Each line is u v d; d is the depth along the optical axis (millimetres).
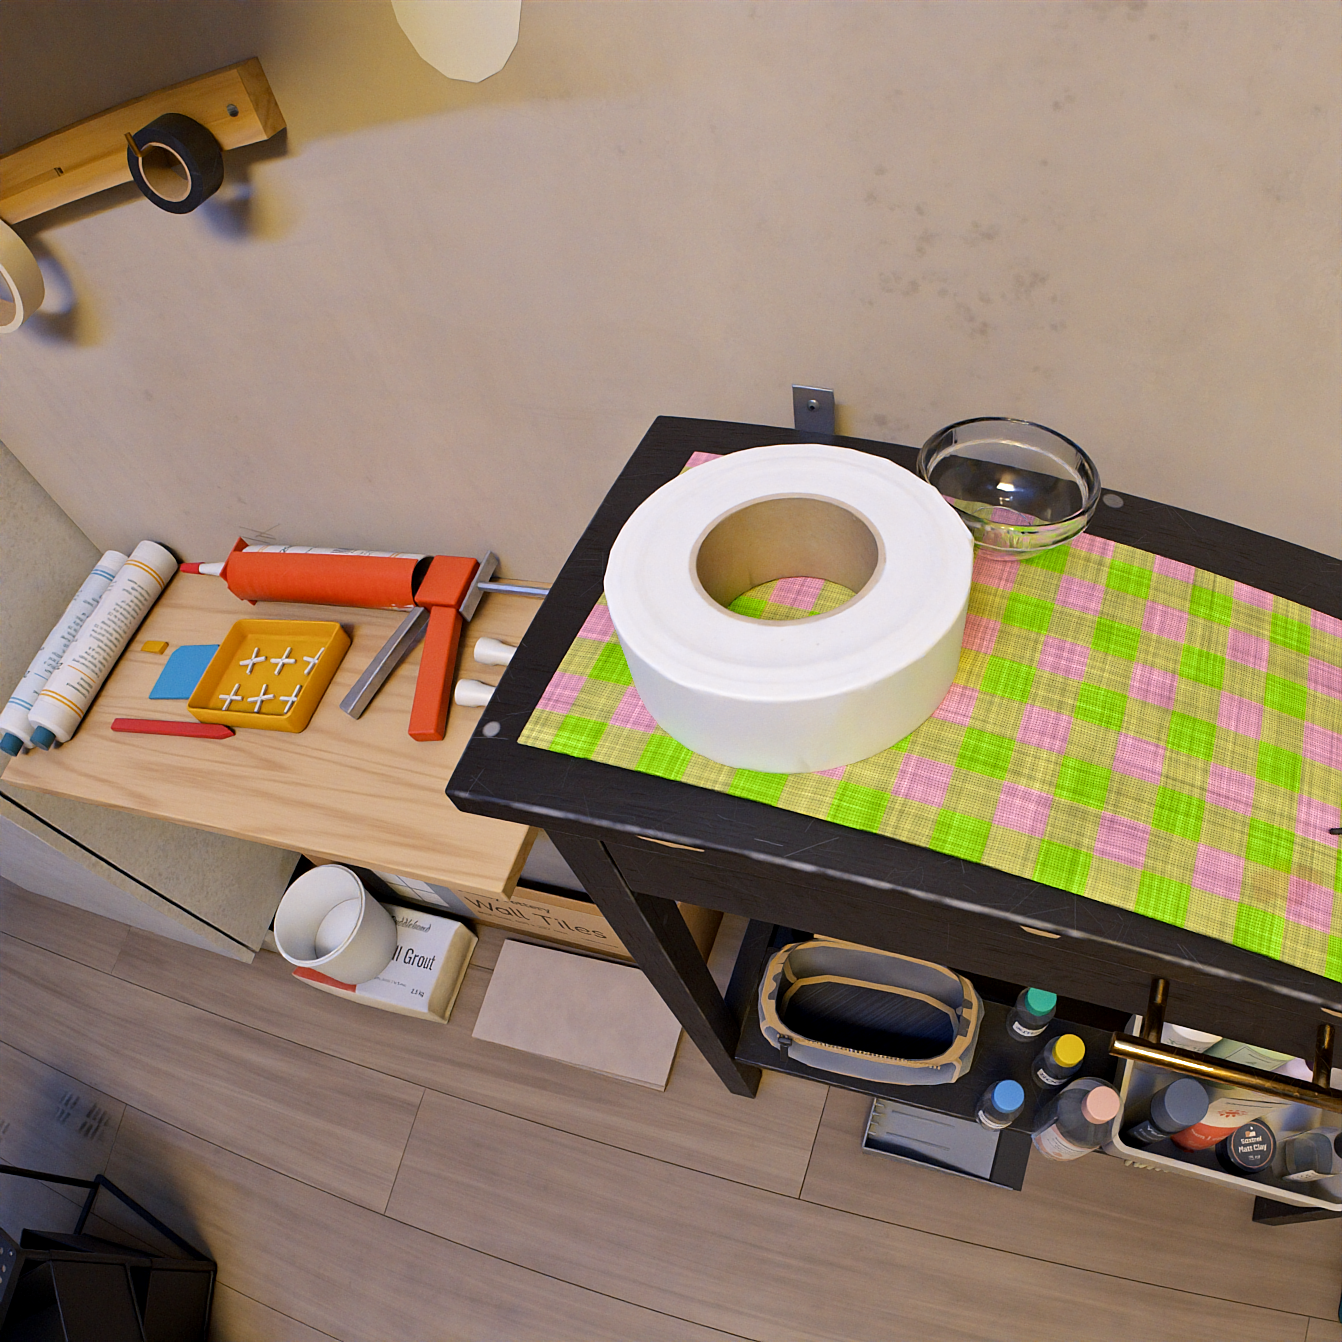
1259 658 380
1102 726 366
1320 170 230
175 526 604
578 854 460
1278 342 315
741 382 419
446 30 221
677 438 426
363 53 227
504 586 591
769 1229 1084
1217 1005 427
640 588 322
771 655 311
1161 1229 1085
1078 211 284
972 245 313
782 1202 1094
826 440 424
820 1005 941
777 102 258
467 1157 1104
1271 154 231
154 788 581
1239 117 221
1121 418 387
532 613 620
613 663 375
